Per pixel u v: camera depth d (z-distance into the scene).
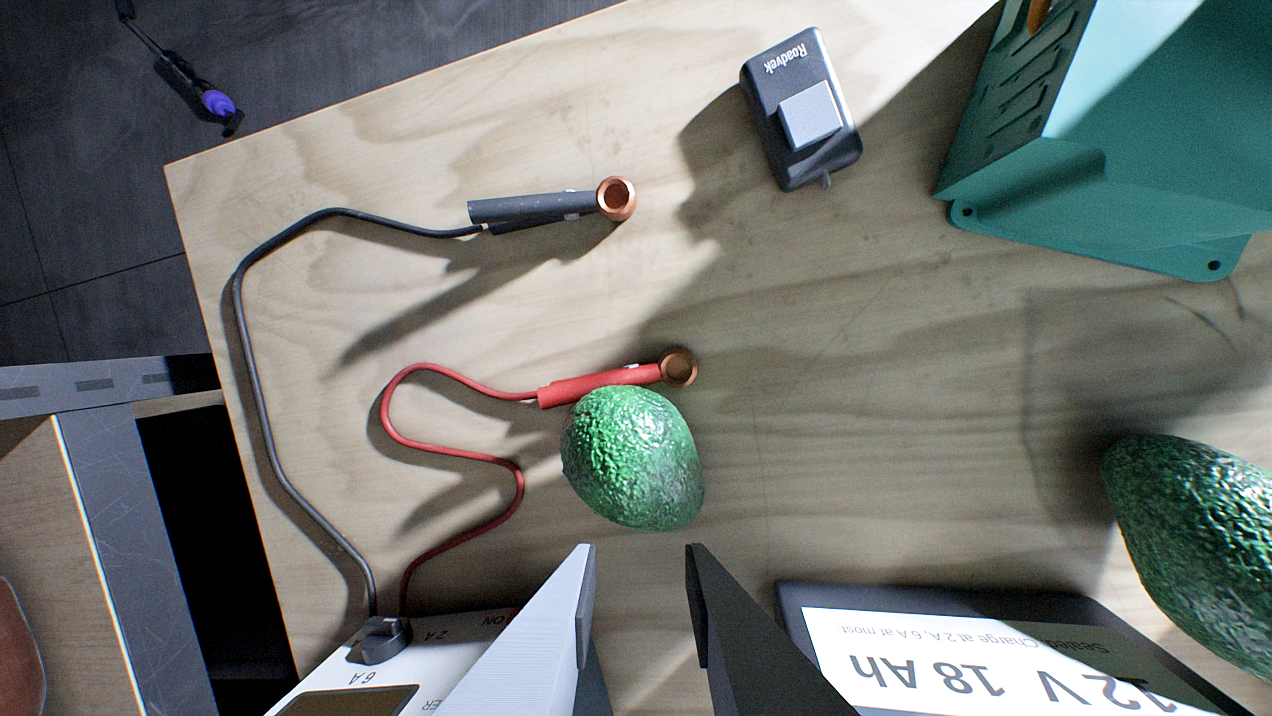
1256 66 0.128
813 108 0.207
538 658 0.084
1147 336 0.210
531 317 0.273
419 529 0.311
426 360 0.293
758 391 0.250
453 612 0.314
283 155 0.295
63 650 0.335
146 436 0.501
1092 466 0.221
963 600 0.230
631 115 0.246
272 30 1.283
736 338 0.249
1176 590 0.173
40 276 1.604
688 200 0.245
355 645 0.288
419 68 1.205
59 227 1.554
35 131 1.521
